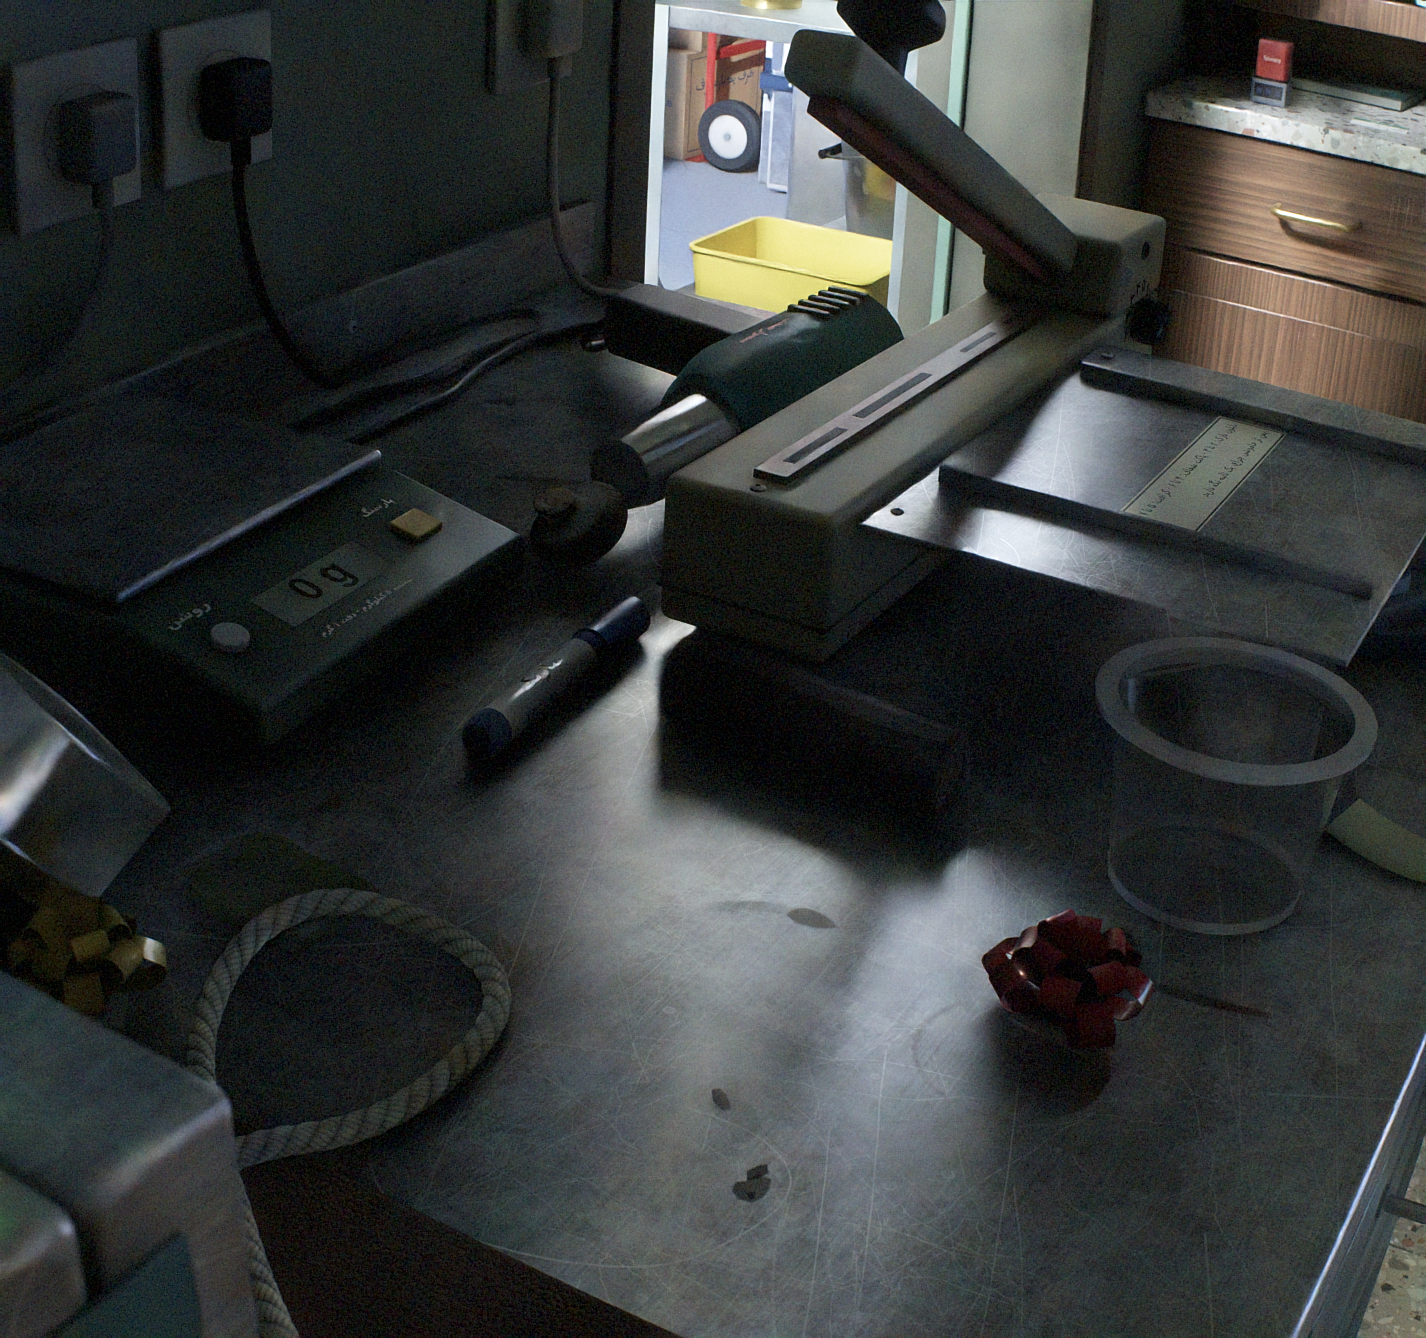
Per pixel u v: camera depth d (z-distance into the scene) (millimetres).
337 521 867
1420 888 717
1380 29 2272
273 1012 626
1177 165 2331
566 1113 591
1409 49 2485
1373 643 882
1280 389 1007
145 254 995
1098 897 706
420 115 1161
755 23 2365
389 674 830
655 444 934
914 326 2366
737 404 976
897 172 861
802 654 836
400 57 1128
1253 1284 533
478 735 766
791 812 749
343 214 1126
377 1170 563
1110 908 700
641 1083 606
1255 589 784
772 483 834
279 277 1093
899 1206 561
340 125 1100
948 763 743
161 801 654
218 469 882
